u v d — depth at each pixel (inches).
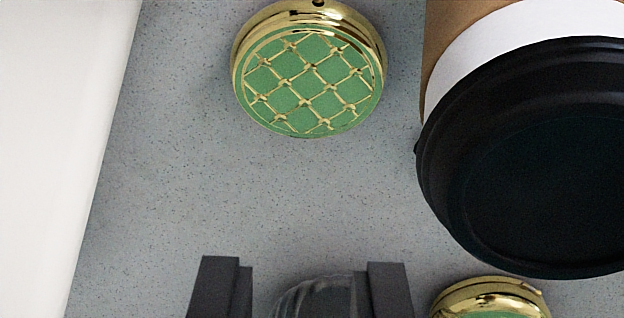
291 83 12.43
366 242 15.29
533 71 8.17
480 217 9.00
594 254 9.26
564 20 8.50
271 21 12.03
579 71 8.05
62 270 8.24
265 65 12.22
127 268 15.75
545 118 8.06
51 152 8.21
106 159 14.20
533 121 8.09
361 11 12.48
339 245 15.34
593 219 8.95
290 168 14.28
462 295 15.45
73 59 8.30
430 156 8.83
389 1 12.38
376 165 14.22
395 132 13.80
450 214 8.88
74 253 8.40
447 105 8.58
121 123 13.75
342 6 12.12
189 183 14.50
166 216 14.96
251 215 14.92
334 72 12.30
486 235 9.16
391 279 5.38
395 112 13.56
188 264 15.67
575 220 8.97
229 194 14.64
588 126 8.20
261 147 14.02
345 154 14.08
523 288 15.53
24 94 8.19
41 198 8.16
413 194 14.59
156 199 14.72
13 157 8.13
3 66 8.17
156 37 12.78
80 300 16.29
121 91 13.38
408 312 5.00
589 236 9.10
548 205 8.86
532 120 8.08
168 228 15.13
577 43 8.16
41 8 8.28
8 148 8.13
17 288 8.06
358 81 12.39
